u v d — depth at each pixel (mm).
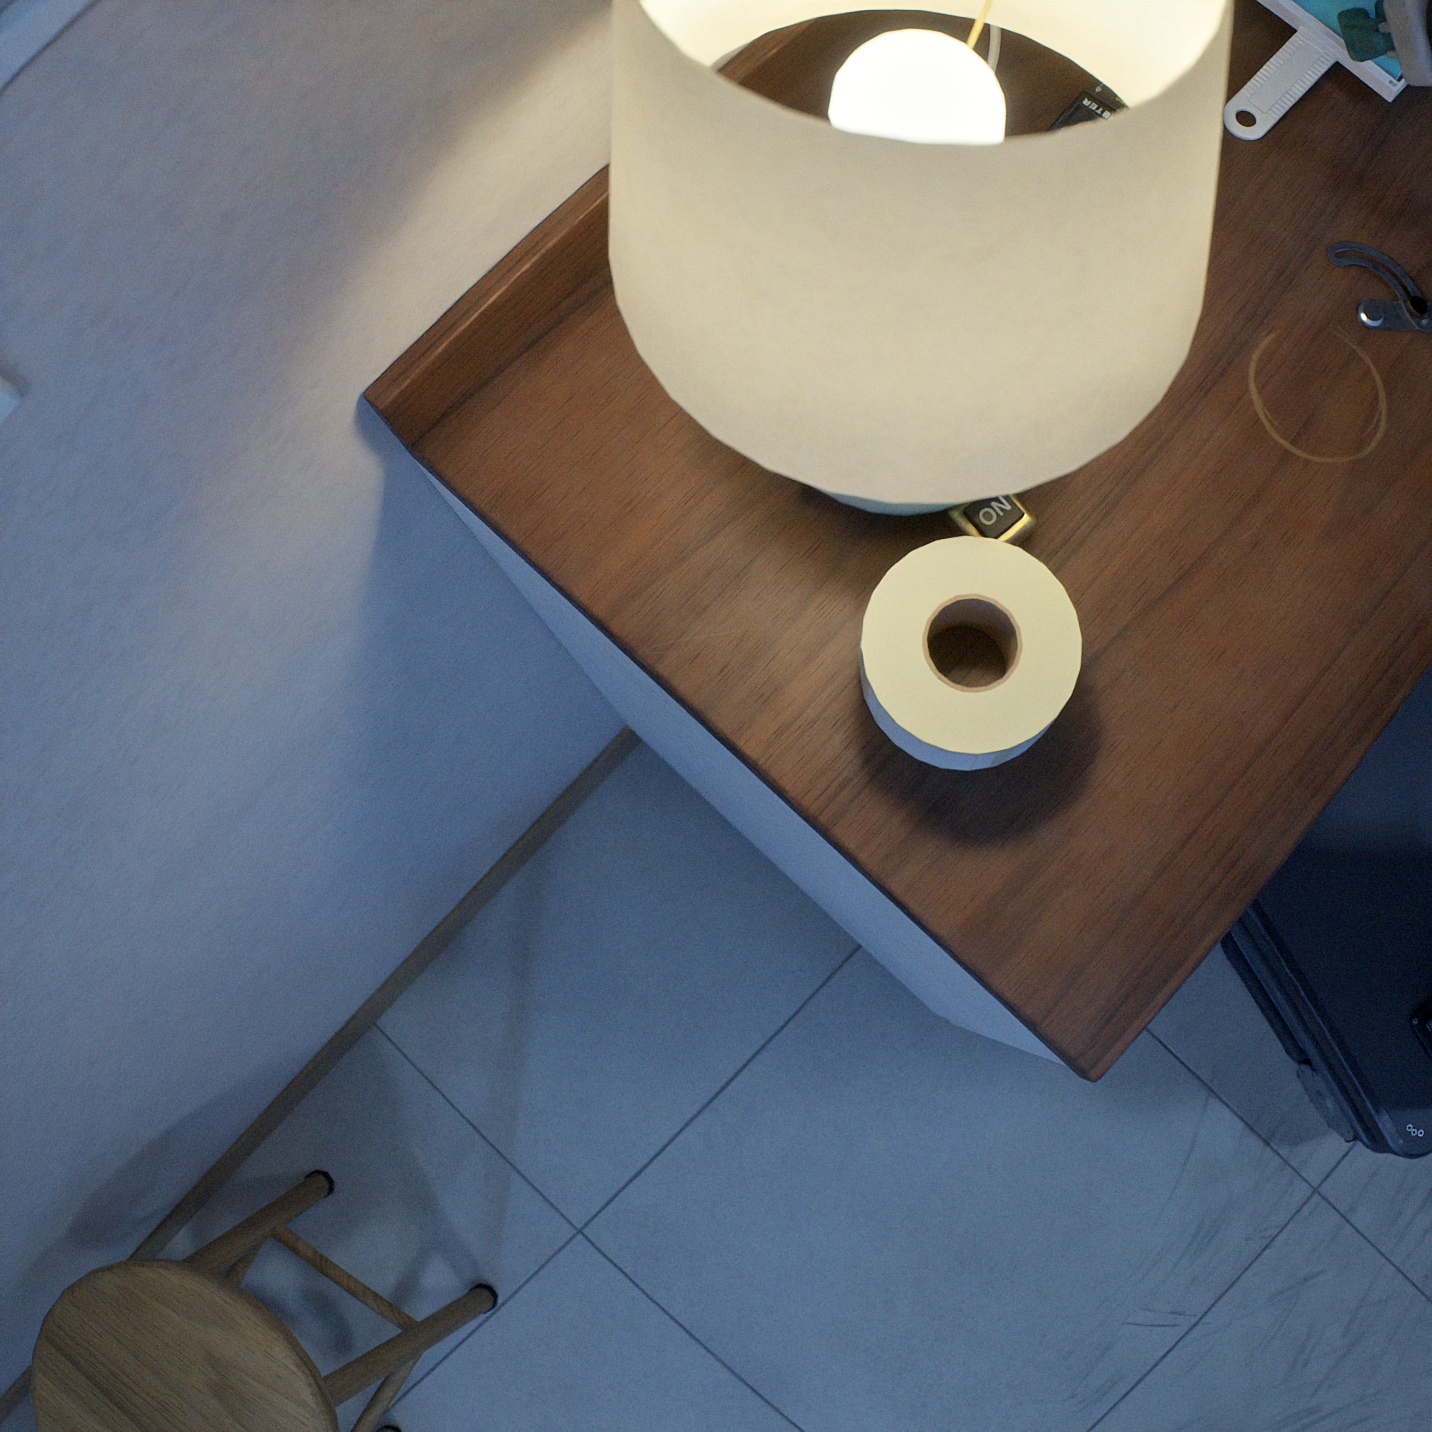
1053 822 614
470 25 487
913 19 699
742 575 649
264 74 424
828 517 650
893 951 1007
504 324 661
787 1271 1439
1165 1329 1379
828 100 693
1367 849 1214
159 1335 1002
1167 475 637
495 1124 1501
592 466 667
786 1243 1445
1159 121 295
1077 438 427
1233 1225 1392
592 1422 1426
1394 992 1186
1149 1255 1398
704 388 439
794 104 695
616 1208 1471
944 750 580
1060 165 296
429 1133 1507
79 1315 1011
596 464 667
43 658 574
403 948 1429
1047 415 406
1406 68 548
